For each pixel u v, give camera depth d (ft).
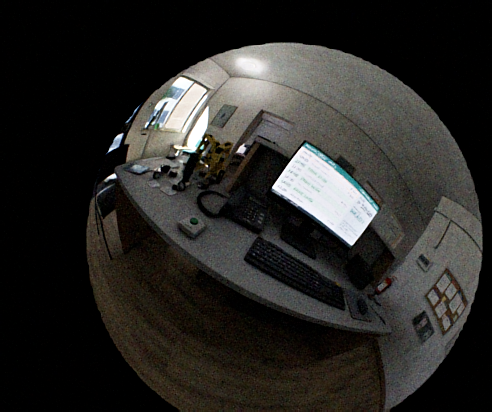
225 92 4.622
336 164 1.685
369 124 4.806
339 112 5.662
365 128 5.601
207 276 3.233
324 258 2.468
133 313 0.923
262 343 2.627
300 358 2.679
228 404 0.736
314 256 2.161
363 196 1.863
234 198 1.577
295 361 2.536
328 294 1.503
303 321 1.211
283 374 2.050
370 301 2.264
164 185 1.162
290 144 7.592
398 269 5.909
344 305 1.530
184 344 1.468
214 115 5.994
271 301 1.052
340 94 3.459
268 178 2.668
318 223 2.095
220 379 1.274
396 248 10.761
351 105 4.026
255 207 1.909
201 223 1.125
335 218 2.048
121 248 1.375
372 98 2.207
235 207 1.543
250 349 2.323
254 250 1.347
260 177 2.664
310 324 1.244
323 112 5.903
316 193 1.898
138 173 0.810
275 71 2.721
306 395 1.562
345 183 1.802
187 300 2.321
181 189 1.348
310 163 1.708
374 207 1.924
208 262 0.954
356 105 3.726
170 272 2.454
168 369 0.685
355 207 1.952
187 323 1.904
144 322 1.057
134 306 1.055
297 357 2.676
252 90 4.855
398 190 7.984
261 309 1.139
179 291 2.321
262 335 2.830
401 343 2.929
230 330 2.470
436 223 3.775
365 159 7.387
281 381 1.839
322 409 1.050
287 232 2.253
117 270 1.006
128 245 1.571
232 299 1.108
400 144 4.077
